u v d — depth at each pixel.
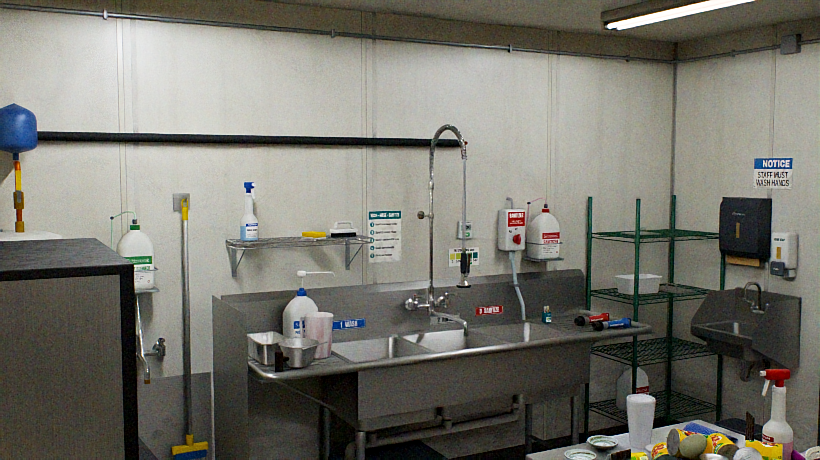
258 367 3.490
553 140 4.814
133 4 3.651
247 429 3.424
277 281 4.062
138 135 3.650
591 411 5.097
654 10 3.901
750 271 4.768
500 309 4.640
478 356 3.882
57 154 3.546
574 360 4.164
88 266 1.783
